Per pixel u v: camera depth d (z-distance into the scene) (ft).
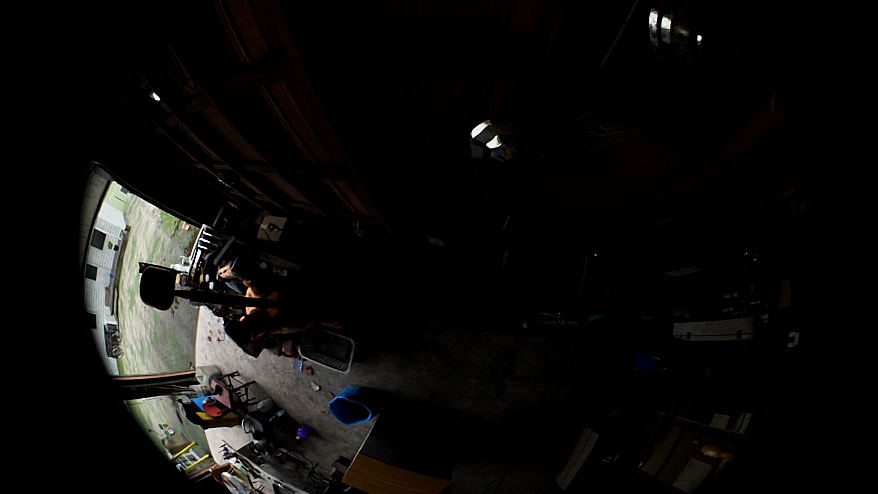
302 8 0.486
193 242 6.345
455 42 0.913
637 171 1.676
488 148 1.680
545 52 0.825
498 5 0.626
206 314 5.226
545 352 6.119
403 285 6.689
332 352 5.577
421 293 3.820
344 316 4.748
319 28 0.773
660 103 0.867
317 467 3.351
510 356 6.053
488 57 0.998
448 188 2.995
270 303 2.479
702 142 0.840
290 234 5.573
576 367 5.894
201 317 5.094
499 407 5.336
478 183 2.884
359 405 4.840
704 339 4.108
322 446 3.993
